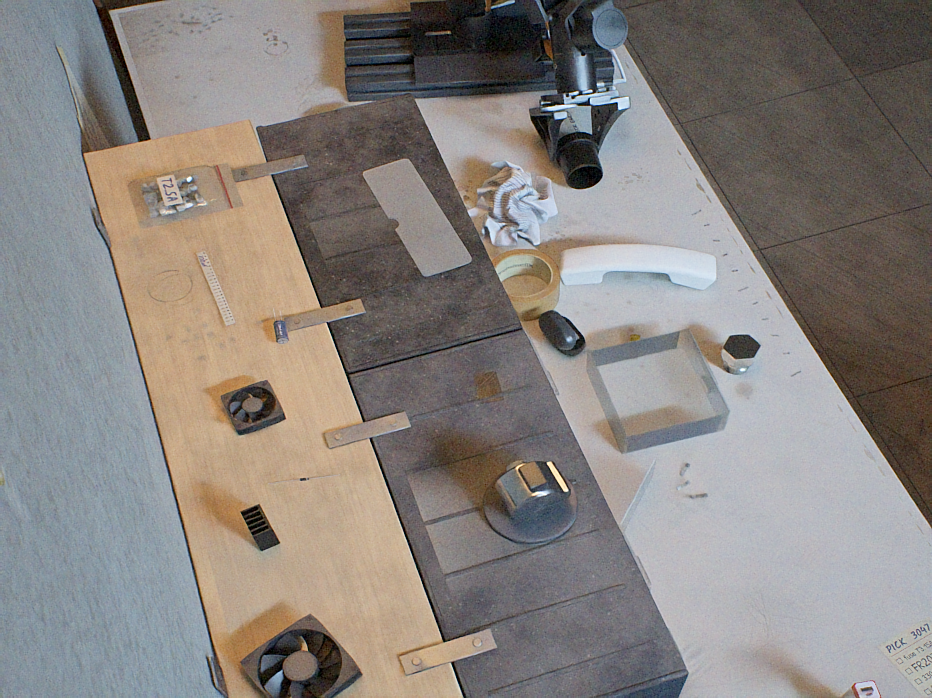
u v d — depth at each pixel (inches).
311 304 38.28
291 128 42.53
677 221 65.81
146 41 74.03
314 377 36.73
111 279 37.92
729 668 51.89
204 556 33.48
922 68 113.24
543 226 65.78
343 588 32.88
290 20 75.00
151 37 74.22
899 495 56.37
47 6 49.35
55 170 34.83
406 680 31.43
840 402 59.23
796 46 115.31
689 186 67.19
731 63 114.29
